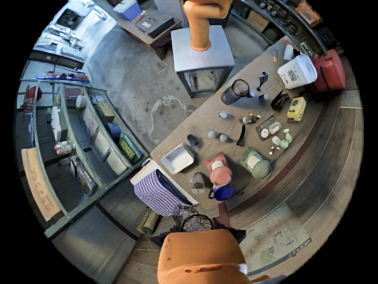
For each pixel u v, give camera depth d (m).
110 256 0.285
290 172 0.361
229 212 0.485
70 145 0.531
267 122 0.486
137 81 1.387
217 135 0.557
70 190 0.488
